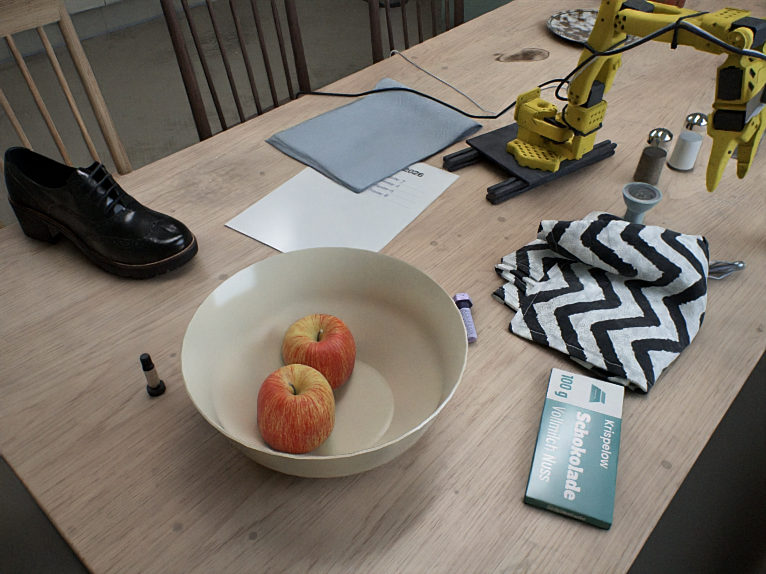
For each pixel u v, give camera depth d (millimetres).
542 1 1561
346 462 497
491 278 802
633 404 658
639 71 1262
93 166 793
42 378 679
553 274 772
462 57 1312
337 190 944
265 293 669
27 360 698
